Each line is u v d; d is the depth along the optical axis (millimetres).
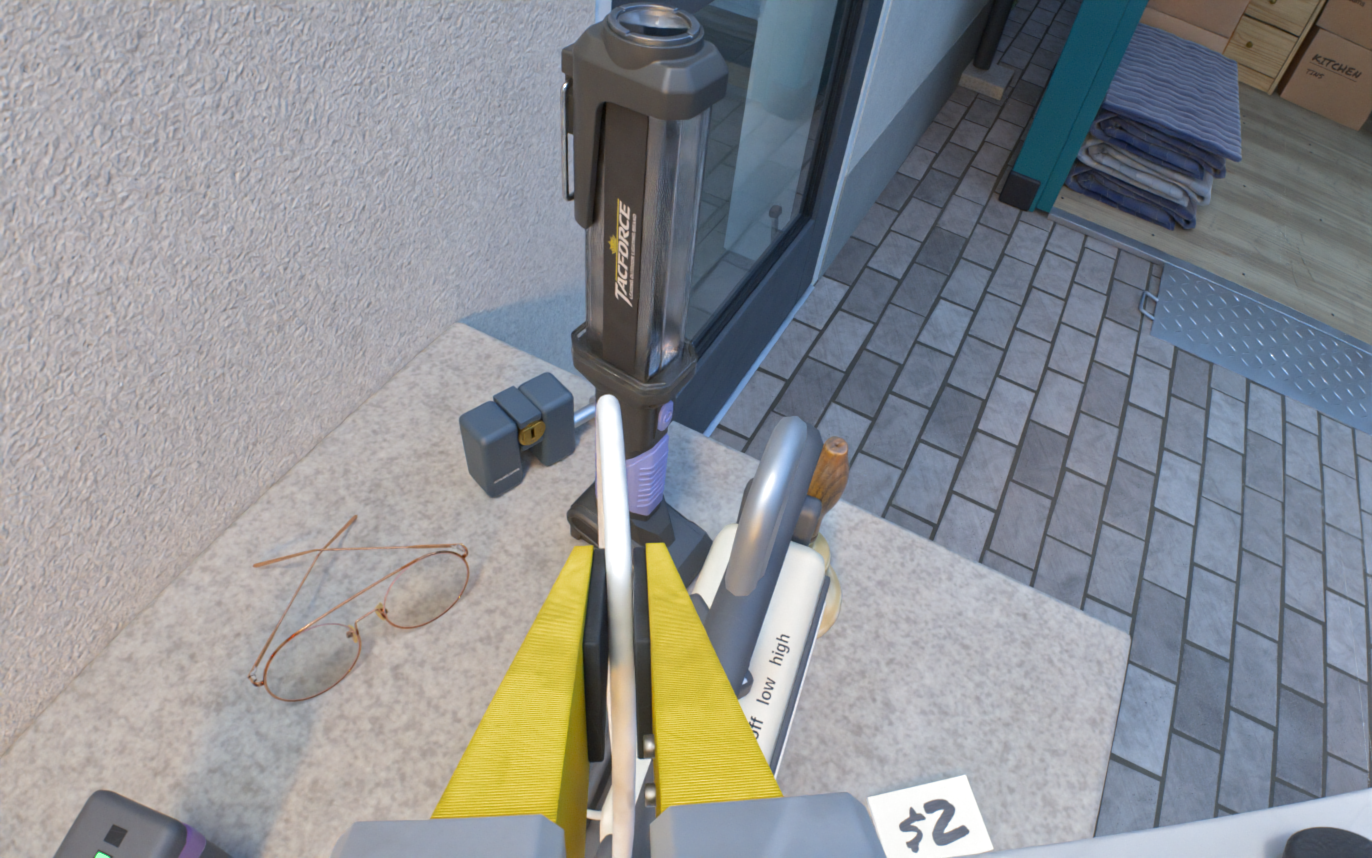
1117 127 2377
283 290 484
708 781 67
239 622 479
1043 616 569
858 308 2025
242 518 525
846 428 1758
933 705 514
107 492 419
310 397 548
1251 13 3240
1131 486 1774
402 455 576
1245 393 2050
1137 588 1600
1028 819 476
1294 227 2641
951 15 2199
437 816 62
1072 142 2240
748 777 68
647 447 455
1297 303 2332
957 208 2386
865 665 525
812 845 54
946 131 2690
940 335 2003
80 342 368
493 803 64
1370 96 3245
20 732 414
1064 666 546
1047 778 494
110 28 314
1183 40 2787
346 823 419
